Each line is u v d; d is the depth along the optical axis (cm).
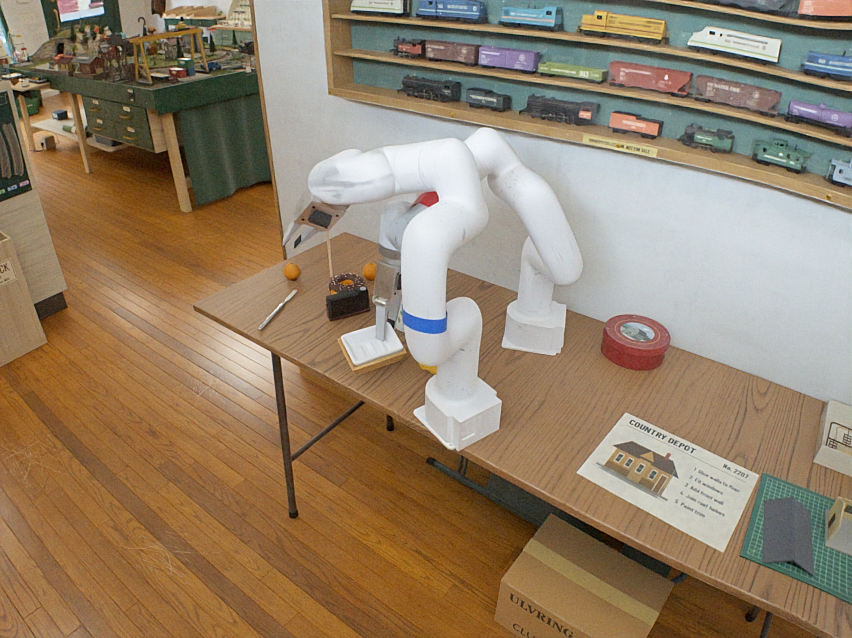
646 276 137.5
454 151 86.9
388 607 160.9
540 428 114.9
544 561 150.4
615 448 110.3
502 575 169.5
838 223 106.0
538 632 145.9
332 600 162.5
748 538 91.5
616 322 136.8
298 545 177.9
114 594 160.2
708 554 89.8
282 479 200.1
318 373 130.5
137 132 375.5
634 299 142.0
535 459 107.9
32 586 159.2
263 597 162.8
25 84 417.3
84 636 147.4
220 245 356.4
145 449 211.2
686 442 111.4
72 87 409.3
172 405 232.0
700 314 133.2
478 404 109.5
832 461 102.9
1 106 232.9
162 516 185.9
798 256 114.1
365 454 209.9
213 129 389.0
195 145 381.9
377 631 154.7
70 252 348.2
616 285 143.3
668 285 135.1
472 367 106.4
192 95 366.3
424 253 84.2
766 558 87.2
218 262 337.3
